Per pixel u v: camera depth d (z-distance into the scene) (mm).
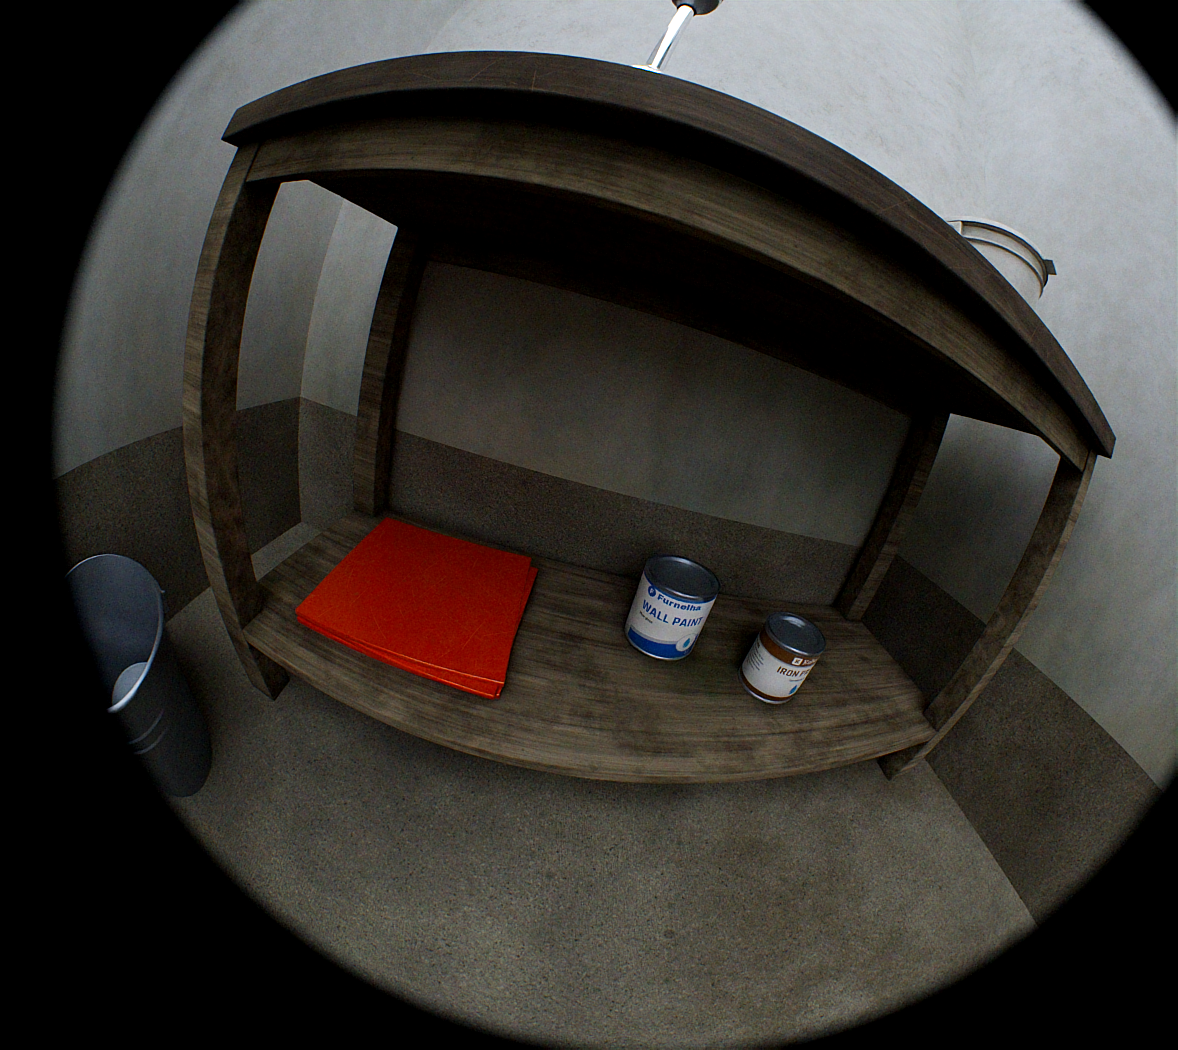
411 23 317
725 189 205
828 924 169
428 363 649
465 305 633
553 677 450
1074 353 443
